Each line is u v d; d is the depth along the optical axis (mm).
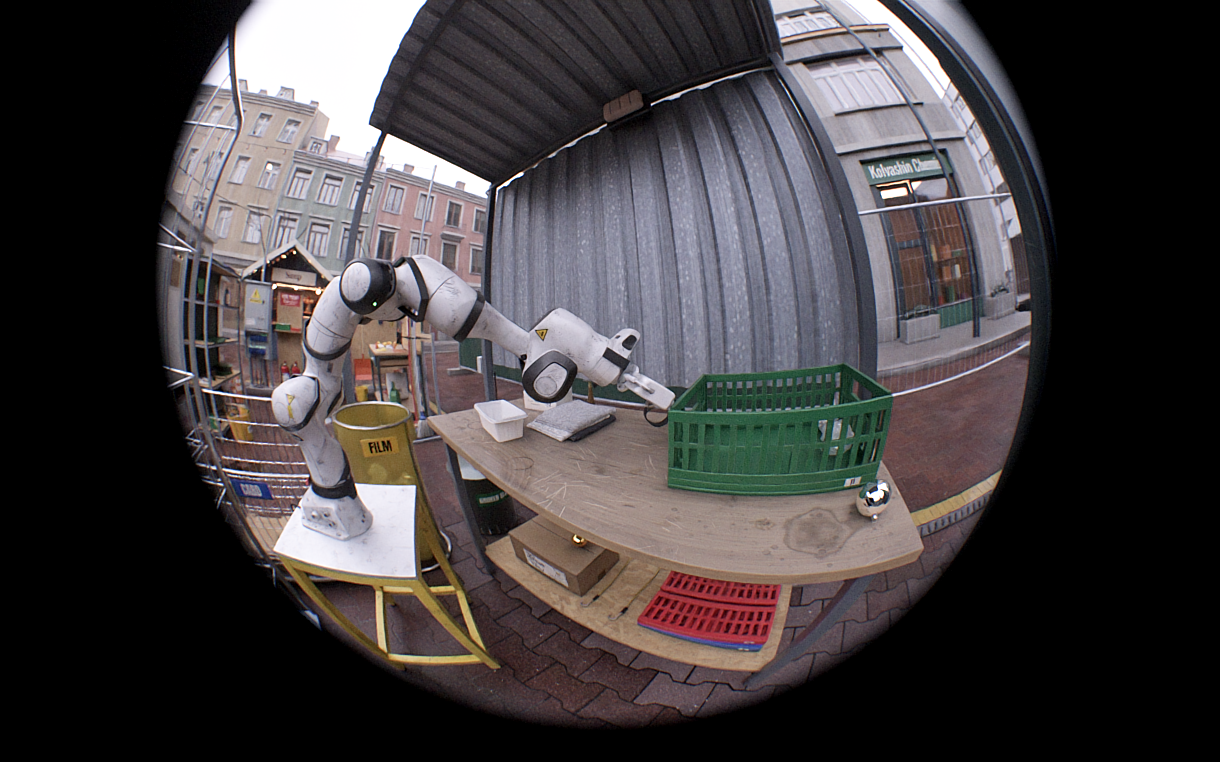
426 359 7159
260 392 974
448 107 1012
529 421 772
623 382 495
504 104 1053
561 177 1282
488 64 802
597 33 710
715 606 279
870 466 189
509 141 1350
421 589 146
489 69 844
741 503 285
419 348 2437
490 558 566
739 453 441
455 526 831
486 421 636
